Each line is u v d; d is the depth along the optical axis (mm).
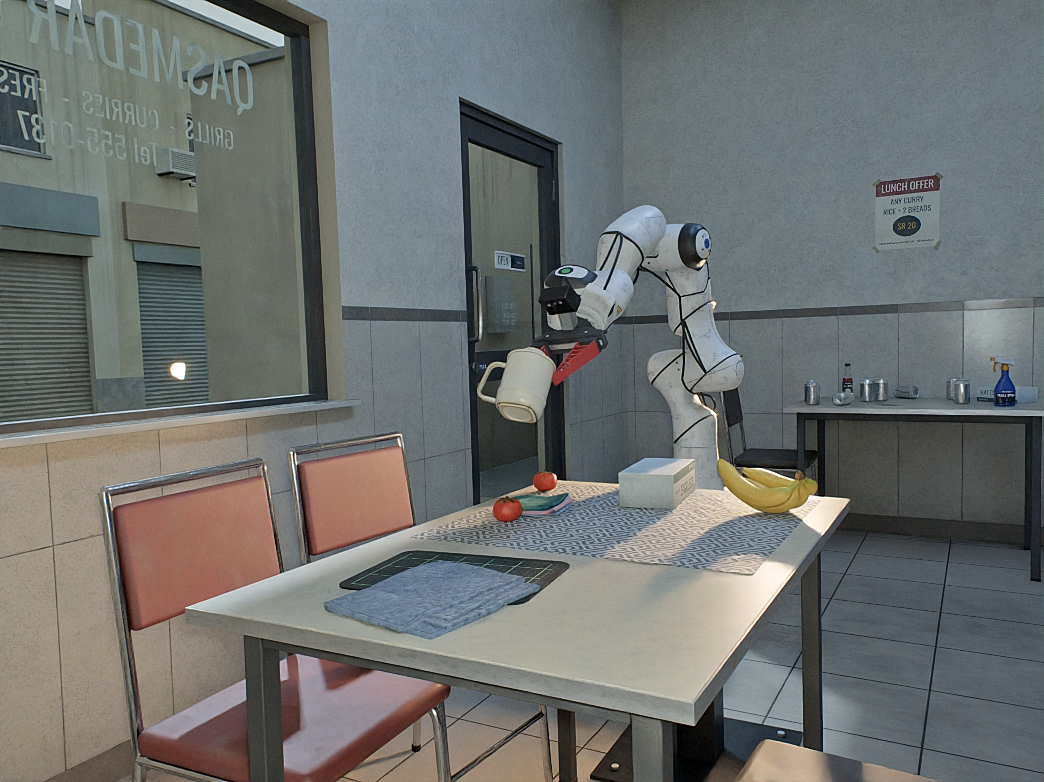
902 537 4443
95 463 2072
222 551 1605
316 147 2856
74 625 2032
